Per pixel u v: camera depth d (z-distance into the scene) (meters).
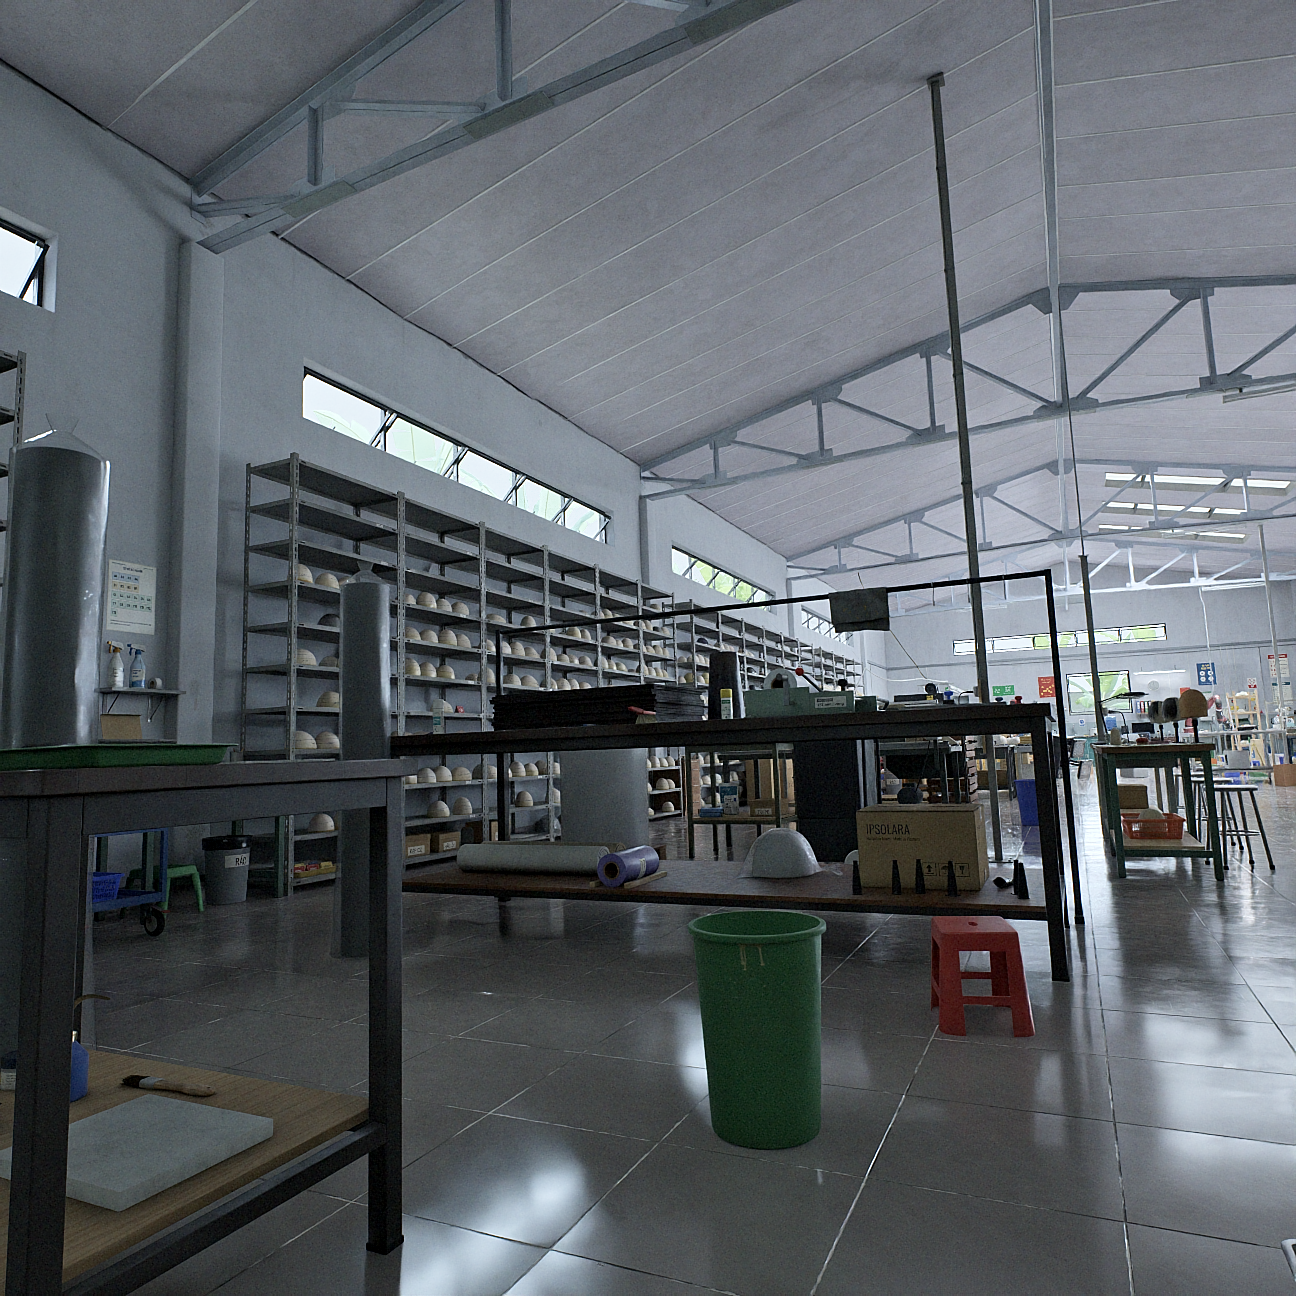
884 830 3.468
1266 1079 2.026
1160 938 3.474
